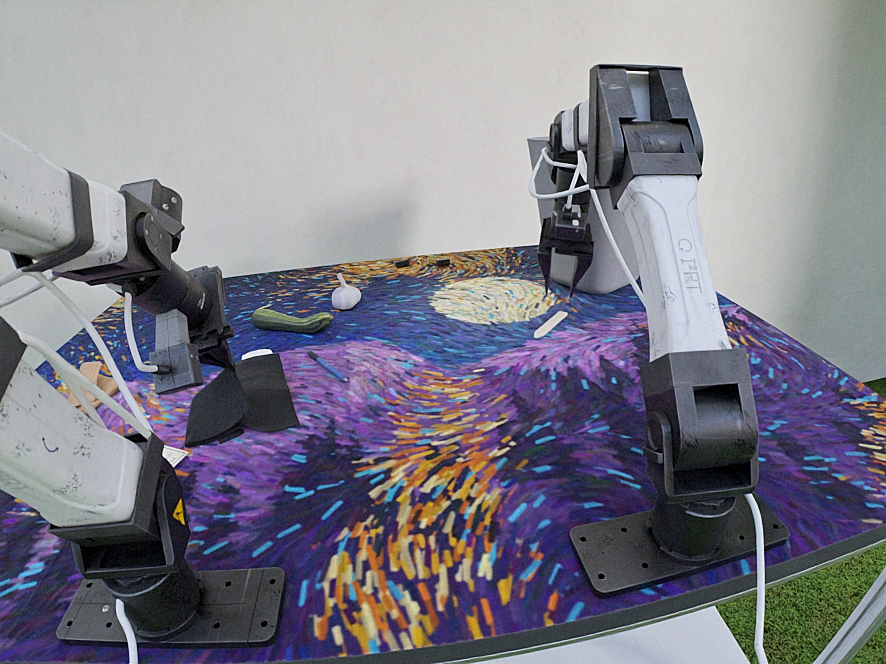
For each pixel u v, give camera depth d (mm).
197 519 445
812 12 1208
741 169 1430
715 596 350
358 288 1029
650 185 381
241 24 1087
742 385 328
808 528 371
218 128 1196
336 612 351
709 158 1402
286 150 1248
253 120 1201
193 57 1104
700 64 1265
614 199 435
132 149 1181
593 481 463
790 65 1284
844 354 1873
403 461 513
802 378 590
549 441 526
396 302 939
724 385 349
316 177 1292
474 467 497
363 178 1311
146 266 348
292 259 1386
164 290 407
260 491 480
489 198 1381
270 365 668
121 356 801
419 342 773
